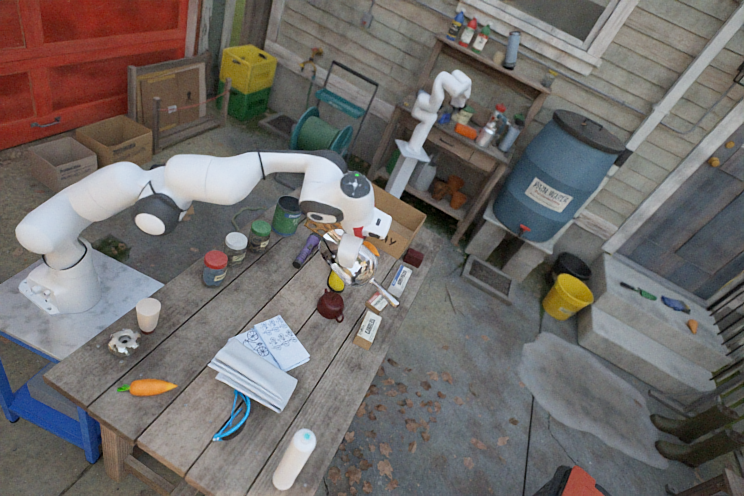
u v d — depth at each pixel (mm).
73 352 1114
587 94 3182
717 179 3162
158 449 1019
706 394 2910
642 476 2503
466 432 2304
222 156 3392
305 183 1006
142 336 1212
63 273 1202
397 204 2046
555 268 3582
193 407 1118
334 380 1325
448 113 3194
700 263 3495
